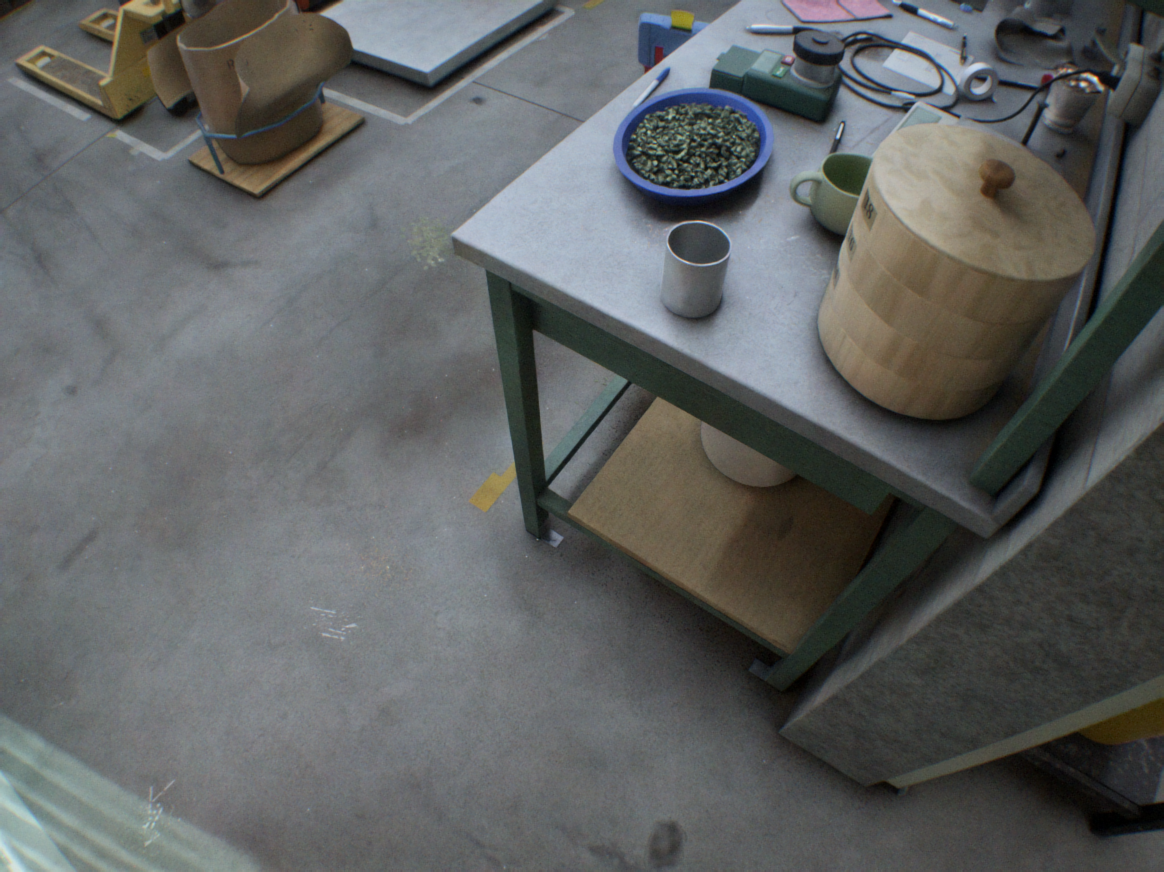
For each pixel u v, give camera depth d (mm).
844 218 806
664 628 1468
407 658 1439
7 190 2352
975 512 653
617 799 1290
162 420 1758
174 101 2145
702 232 758
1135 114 831
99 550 1563
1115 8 1308
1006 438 597
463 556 1558
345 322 1919
